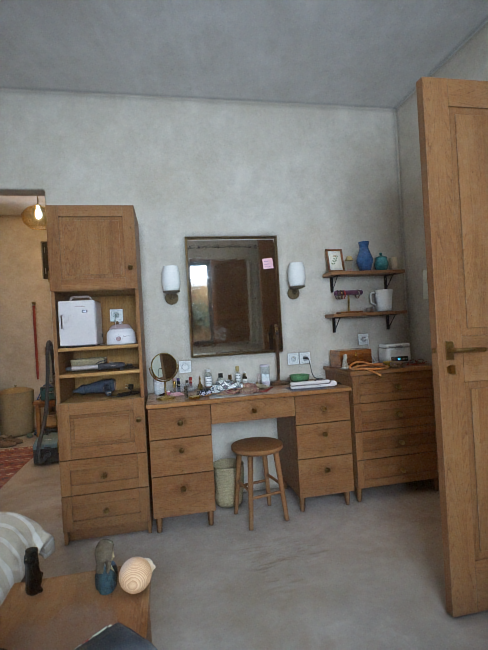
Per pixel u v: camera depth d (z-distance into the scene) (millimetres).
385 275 3090
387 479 2617
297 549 2114
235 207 2905
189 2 2016
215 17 2123
